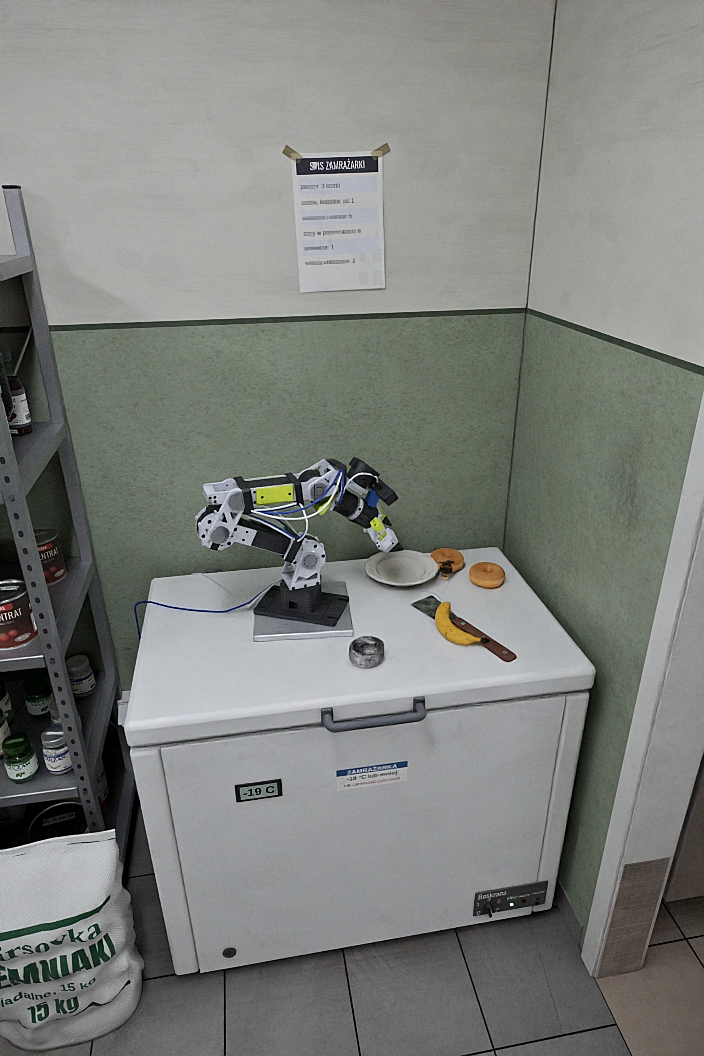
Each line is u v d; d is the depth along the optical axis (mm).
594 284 1431
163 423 1735
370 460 1876
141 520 1837
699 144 1084
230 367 1703
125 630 1974
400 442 1869
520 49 1513
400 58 1482
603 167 1360
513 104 1558
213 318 1646
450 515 1995
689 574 1198
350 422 1819
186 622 1650
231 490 1449
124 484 1786
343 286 1663
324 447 1837
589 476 1520
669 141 1155
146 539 1863
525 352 1799
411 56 1484
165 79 1426
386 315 1714
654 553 1300
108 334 1621
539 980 1704
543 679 1458
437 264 1682
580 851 1728
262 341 1689
